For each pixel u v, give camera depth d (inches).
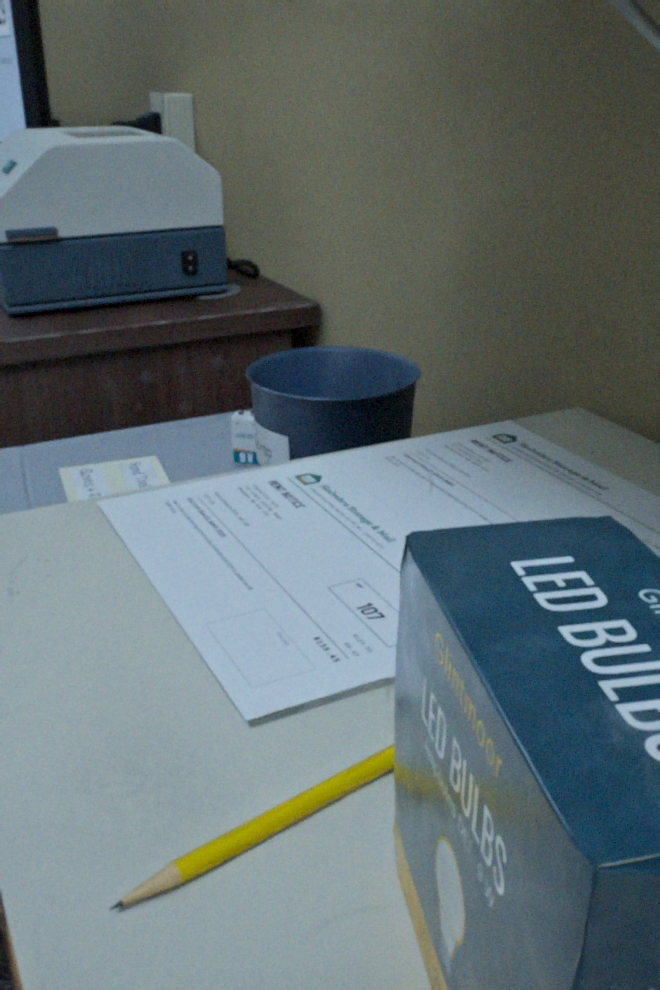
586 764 6.93
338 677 15.29
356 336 39.63
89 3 66.70
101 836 12.52
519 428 25.21
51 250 39.03
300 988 10.49
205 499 21.33
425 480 22.22
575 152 26.02
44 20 80.02
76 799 13.14
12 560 19.26
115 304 41.68
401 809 11.26
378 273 37.00
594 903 6.18
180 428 37.07
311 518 20.45
